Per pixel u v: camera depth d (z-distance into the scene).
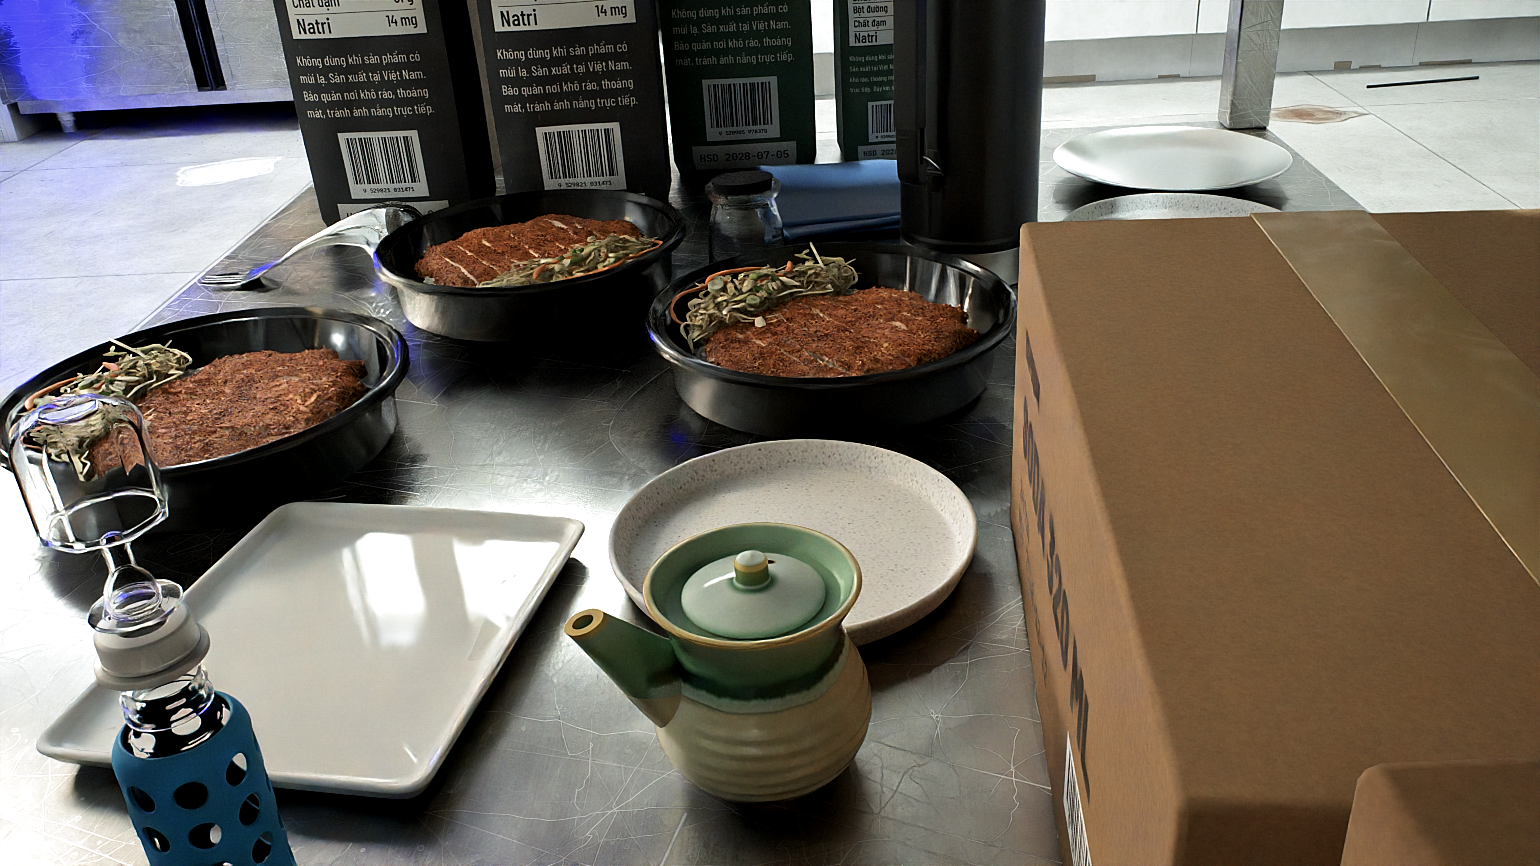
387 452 0.743
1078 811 0.390
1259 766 0.259
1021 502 0.568
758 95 1.175
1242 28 1.205
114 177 2.274
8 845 0.477
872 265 0.880
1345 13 2.368
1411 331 0.439
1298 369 0.419
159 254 1.870
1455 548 0.323
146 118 2.689
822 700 0.447
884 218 1.038
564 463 0.718
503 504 0.681
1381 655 0.287
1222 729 0.269
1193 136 1.187
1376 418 0.386
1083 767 0.378
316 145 1.077
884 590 0.578
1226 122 1.252
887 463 0.667
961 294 0.841
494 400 0.797
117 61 2.451
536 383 0.816
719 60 1.162
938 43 0.842
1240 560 0.324
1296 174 1.111
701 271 0.856
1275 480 0.357
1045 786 0.473
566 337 0.880
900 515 0.634
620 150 1.057
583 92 1.035
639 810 0.474
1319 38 2.443
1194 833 0.253
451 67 1.050
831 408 0.710
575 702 0.532
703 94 1.177
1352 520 0.337
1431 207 1.734
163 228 1.983
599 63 1.026
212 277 1.028
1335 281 0.482
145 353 0.797
